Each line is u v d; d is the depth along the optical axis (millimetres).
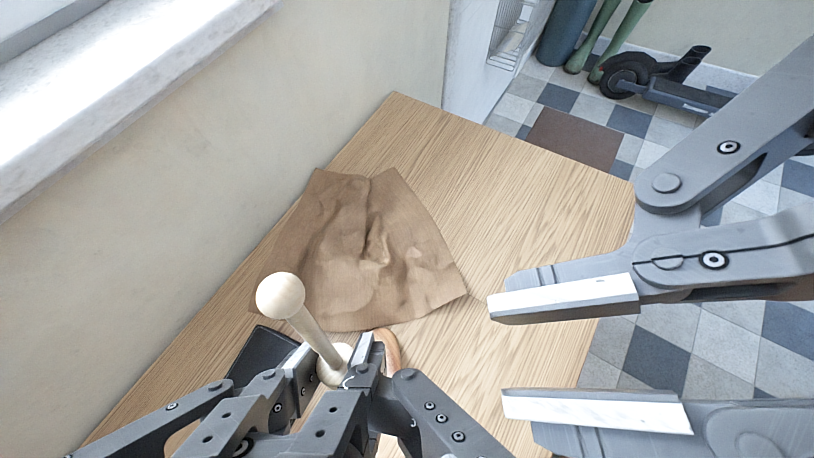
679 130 1524
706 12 1439
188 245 376
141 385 389
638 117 1582
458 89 1004
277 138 418
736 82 1572
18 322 262
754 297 67
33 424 316
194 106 303
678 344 1092
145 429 87
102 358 349
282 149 437
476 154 517
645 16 1572
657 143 1498
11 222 228
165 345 423
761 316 1113
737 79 1560
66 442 361
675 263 61
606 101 1650
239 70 325
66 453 368
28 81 231
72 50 247
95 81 225
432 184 496
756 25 1383
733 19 1408
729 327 1105
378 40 508
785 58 63
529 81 1767
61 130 208
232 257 455
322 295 392
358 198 455
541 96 1704
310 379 133
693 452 55
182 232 360
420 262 427
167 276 371
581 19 1552
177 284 390
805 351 1053
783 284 60
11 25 232
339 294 384
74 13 268
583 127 1573
